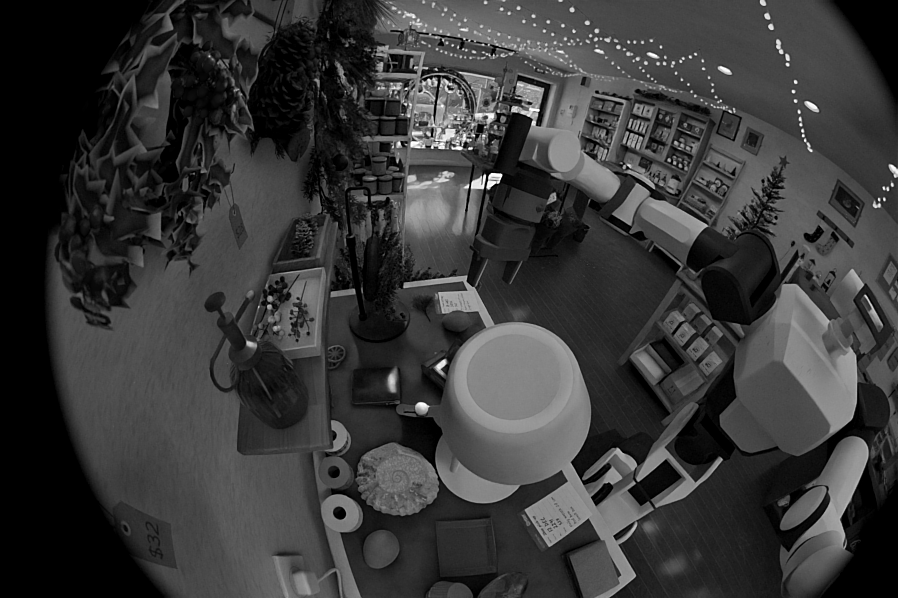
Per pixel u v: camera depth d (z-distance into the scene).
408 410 0.435
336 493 0.357
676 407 1.340
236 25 0.119
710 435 0.403
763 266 0.298
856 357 0.152
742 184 2.246
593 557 0.316
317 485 0.356
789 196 1.678
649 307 2.336
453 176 4.208
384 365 0.607
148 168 0.054
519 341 0.270
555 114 5.255
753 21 0.427
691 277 1.192
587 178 0.436
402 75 0.974
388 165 1.390
